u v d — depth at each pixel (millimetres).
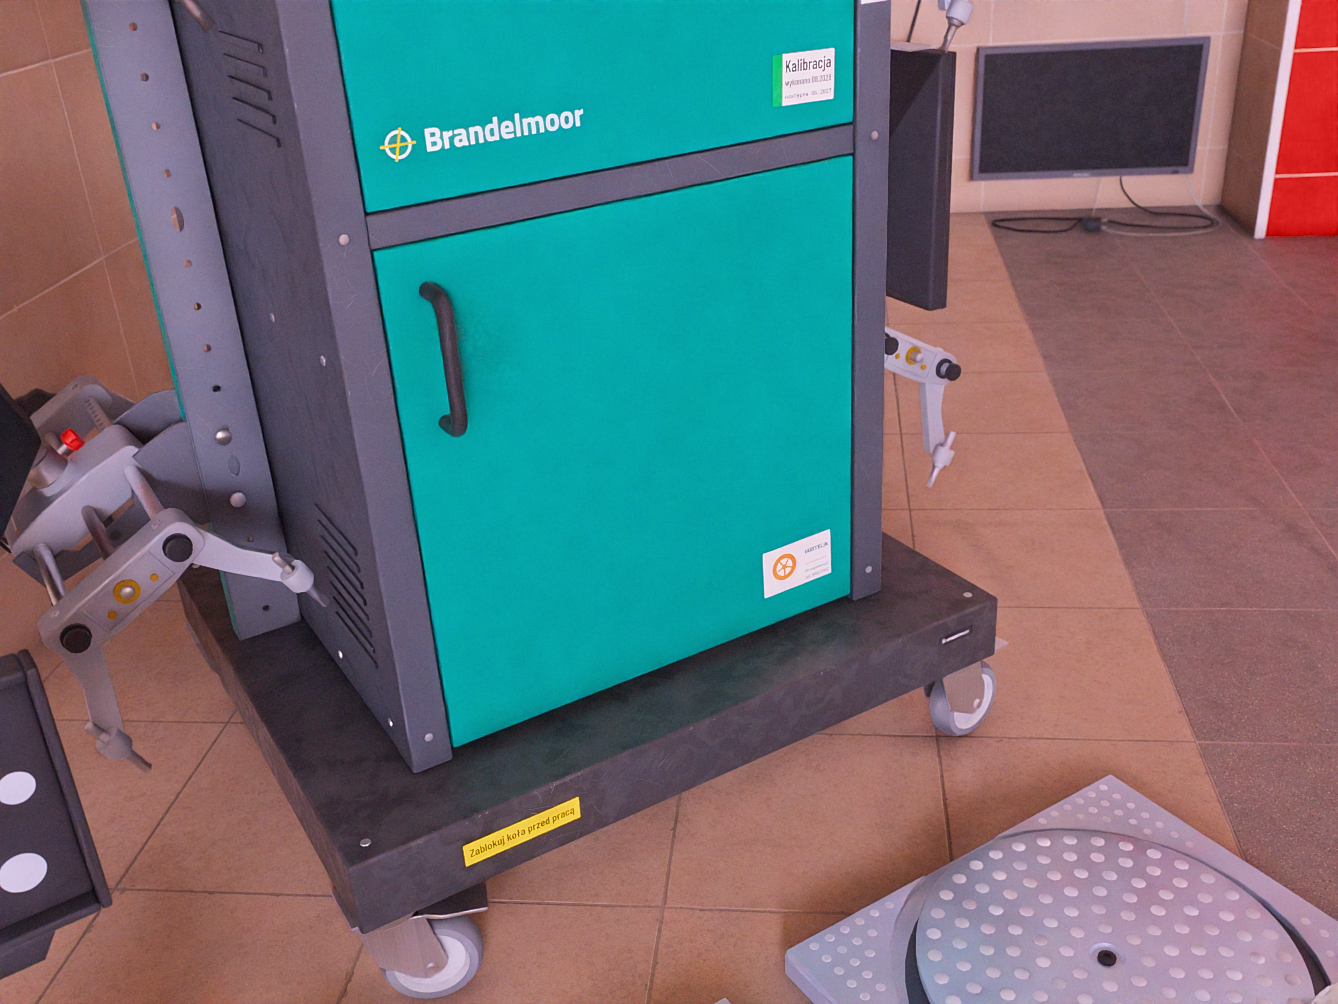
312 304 1111
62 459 1383
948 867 1386
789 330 1316
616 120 1134
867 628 1454
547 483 1230
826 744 1619
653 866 1444
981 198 3767
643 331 1225
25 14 1909
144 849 1518
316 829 1248
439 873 1210
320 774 1277
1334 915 1328
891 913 1321
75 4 2034
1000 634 1816
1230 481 2187
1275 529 2035
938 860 1427
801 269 1297
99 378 2093
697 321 1253
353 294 1064
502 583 1244
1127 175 3619
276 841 1517
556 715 1341
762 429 1344
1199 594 1879
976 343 2832
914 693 1703
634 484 1283
